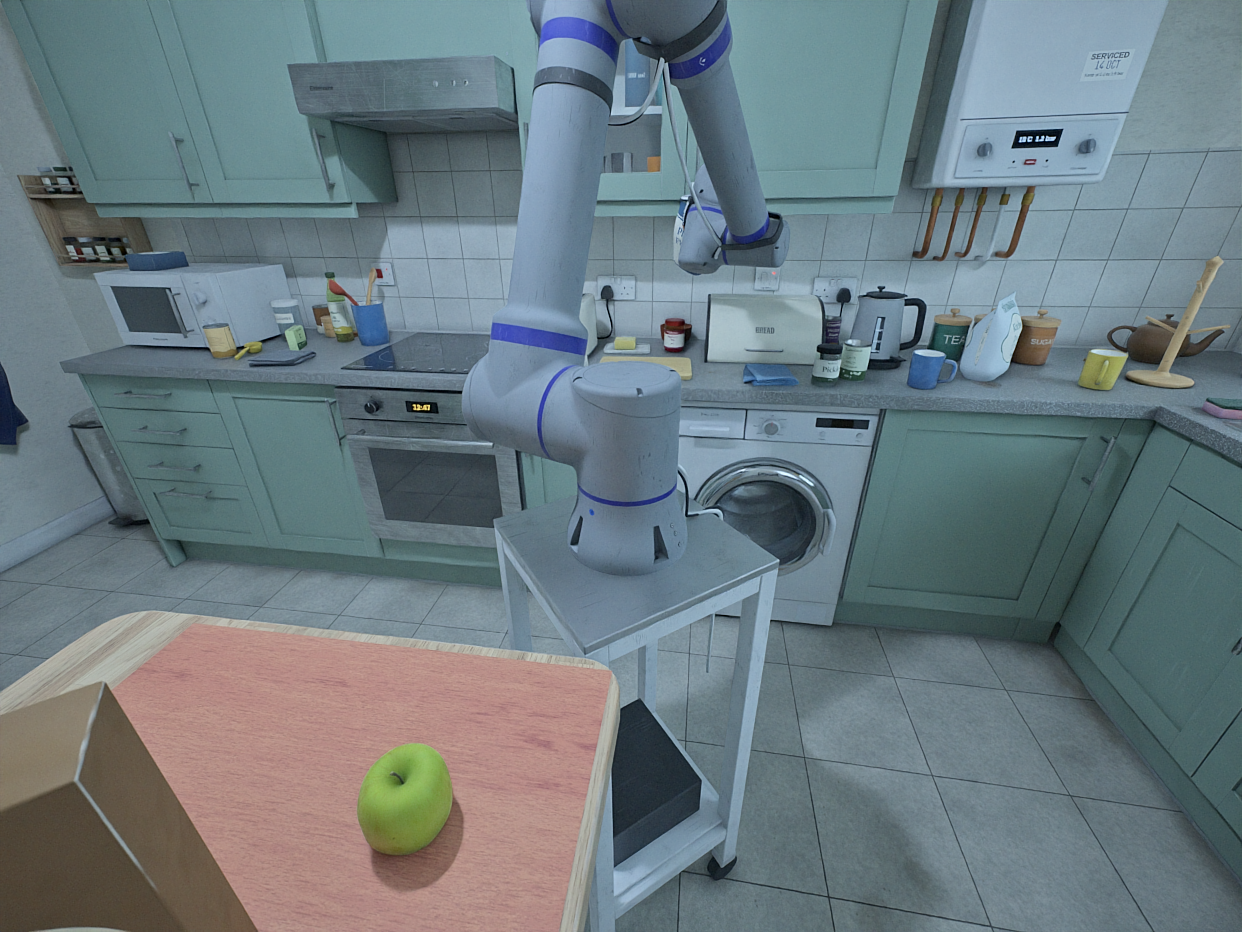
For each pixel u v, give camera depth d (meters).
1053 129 1.398
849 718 1.589
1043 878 1.221
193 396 1.870
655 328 2.082
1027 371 1.641
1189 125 1.586
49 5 1.635
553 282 0.800
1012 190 1.712
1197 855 1.264
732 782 1.052
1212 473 1.259
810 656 1.803
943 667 1.757
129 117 1.743
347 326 2.060
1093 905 1.176
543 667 0.623
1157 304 1.791
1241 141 1.585
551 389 0.777
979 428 1.497
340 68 1.447
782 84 1.437
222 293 1.892
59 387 2.446
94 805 0.240
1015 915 1.159
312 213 1.801
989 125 1.415
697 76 0.790
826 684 1.699
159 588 2.162
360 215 2.066
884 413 1.529
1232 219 1.663
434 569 2.140
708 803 1.156
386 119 1.581
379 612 2.018
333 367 1.765
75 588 2.171
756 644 0.889
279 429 1.886
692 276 1.975
